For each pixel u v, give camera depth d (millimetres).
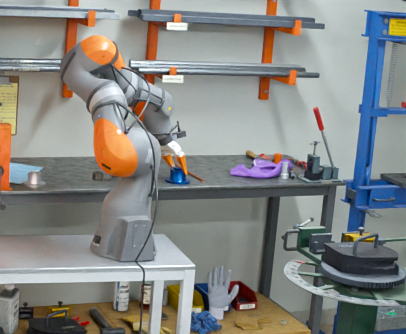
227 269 5045
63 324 4325
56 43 4438
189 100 4755
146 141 3670
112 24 4520
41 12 4122
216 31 4728
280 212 5091
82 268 3565
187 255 4938
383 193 4821
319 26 4642
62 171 4286
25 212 4560
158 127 4158
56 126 4526
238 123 4884
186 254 4935
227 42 4763
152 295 4058
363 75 5102
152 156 3685
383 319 4925
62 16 4161
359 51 5061
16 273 3499
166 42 4642
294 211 5123
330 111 5073
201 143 4830
